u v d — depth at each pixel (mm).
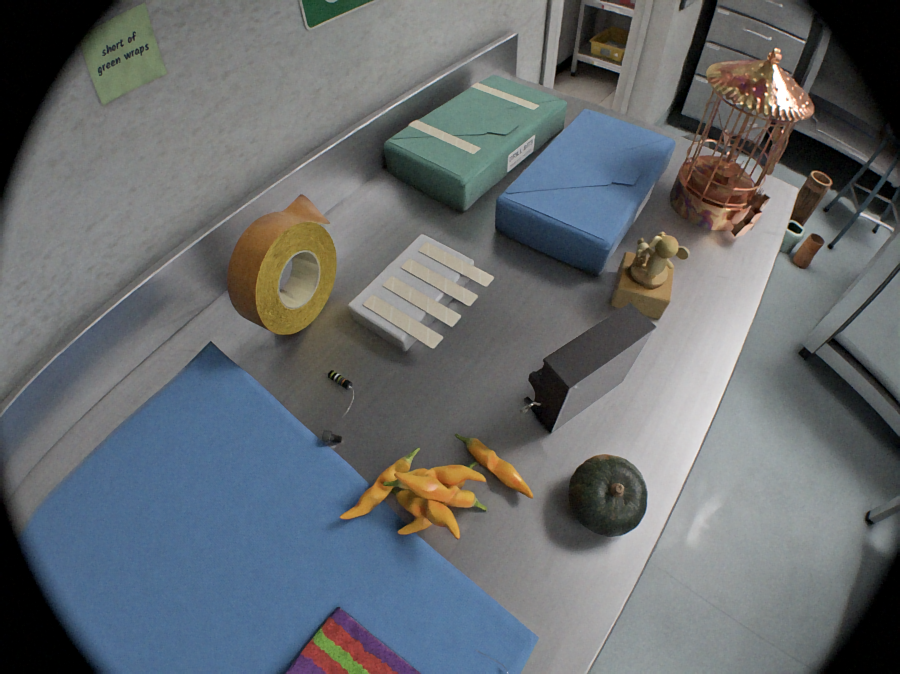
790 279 1749
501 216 577
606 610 353
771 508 1242
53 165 342
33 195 337
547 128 694
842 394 1440
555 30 931
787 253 1835
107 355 462
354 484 421
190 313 535
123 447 445
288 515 405
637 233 603
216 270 538
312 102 557
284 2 449
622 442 437
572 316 526
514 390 473
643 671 1031
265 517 404
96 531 393
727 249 584
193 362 505
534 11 848
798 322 1624
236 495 415
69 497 412
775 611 1080
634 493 361
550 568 375
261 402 473
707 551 1188
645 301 504
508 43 793
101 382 470
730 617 1086
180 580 371
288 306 480
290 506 410
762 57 1827
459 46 729
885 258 1064
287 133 551
